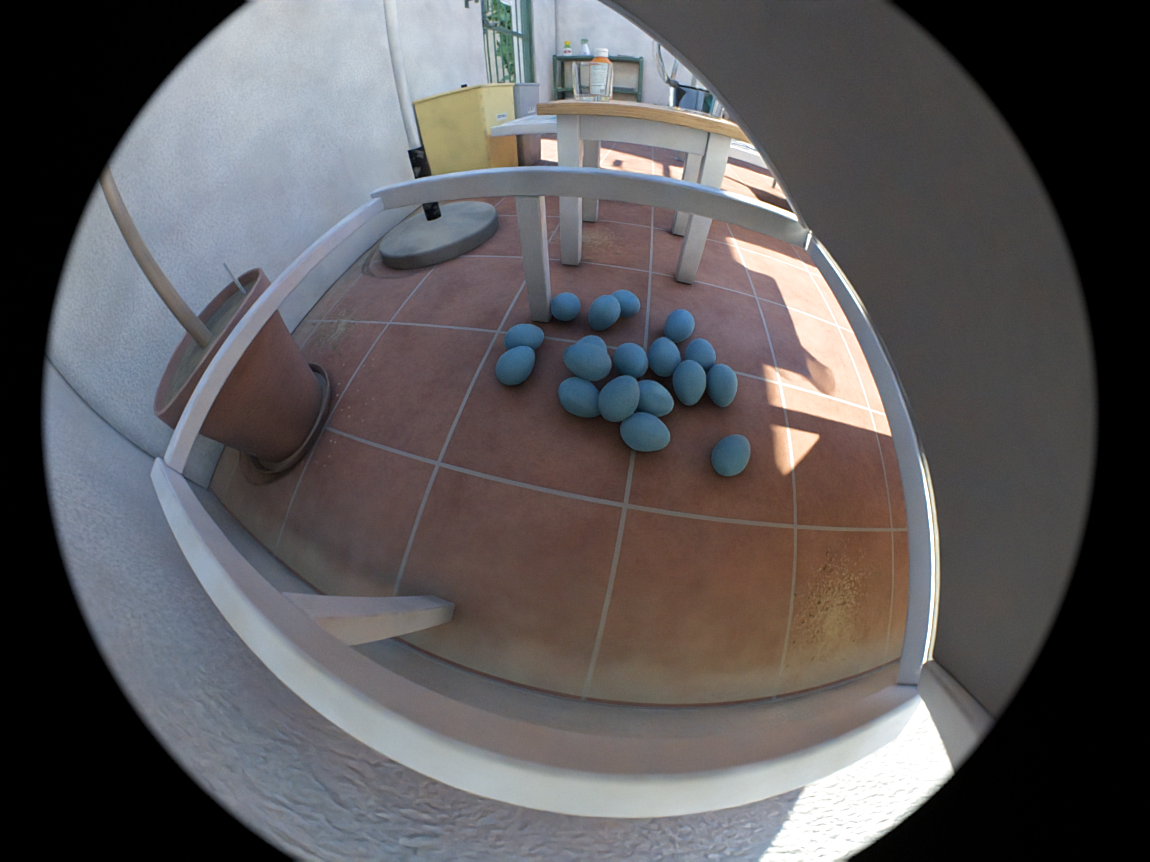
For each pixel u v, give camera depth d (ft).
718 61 0.330
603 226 2.826
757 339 1.980
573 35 4.268
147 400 0.668
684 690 0.931
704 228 1.805
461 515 1.386
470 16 1.723
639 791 0.165
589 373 1.505
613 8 0.348
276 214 1.494
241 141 0.675
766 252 2.742
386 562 1.243
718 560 1.249
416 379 1.811
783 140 0.450
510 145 3.350
